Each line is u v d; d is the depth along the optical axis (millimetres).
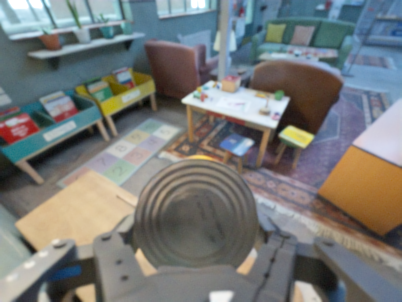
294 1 8282
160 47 2180
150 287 51
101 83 2110
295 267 86
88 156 1923
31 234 872
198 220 107
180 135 2192
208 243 106
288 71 1625
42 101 1715
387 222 1135
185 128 2308
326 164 1802
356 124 2340
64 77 1844
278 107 1614
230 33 1779
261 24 6497
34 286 62
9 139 1512
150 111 2648
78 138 2165
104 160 1866
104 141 2117
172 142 2093
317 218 1373
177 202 107
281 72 1661
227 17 1646
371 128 1229
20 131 1560
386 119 1314
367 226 1246
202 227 107
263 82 1822
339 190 1303
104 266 63
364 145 1094
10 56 1471
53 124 1598
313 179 1659
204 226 107
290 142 1591
